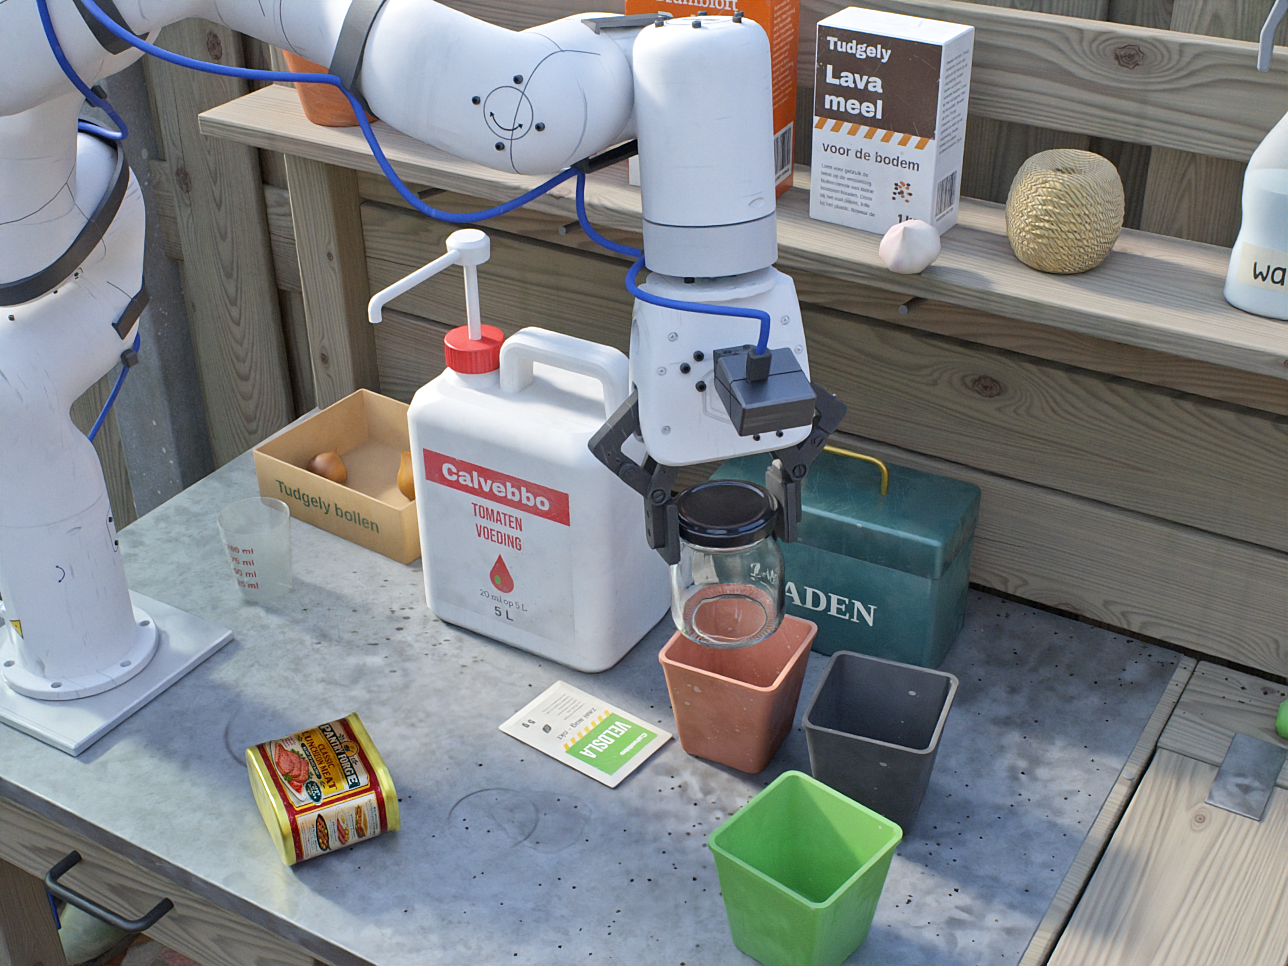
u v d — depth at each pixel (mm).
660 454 937
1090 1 1230
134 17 909
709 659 1288
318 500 1519
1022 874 1148
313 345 1694
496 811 1208
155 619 1401
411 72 865
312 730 1202
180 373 2028
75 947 2221
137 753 1268
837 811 1084
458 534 1340
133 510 2206
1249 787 1219
